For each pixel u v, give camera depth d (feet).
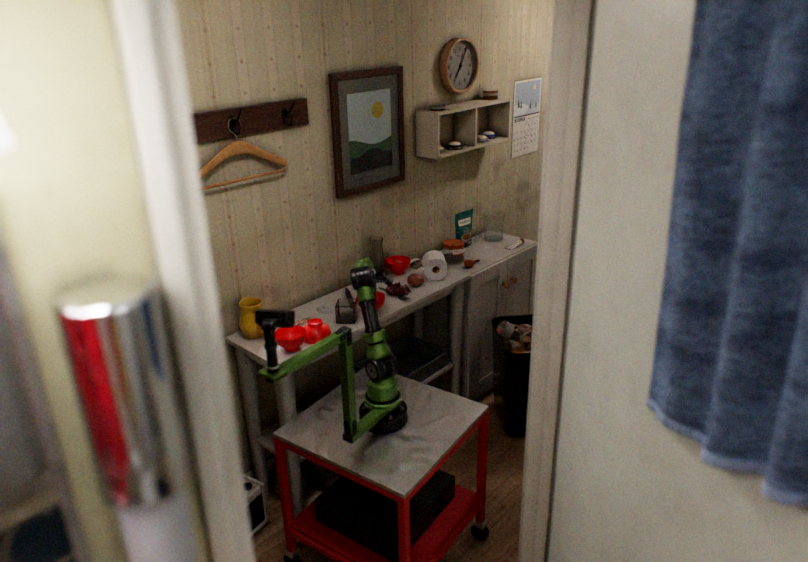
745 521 3.236
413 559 7.087
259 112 7.688
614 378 4.254
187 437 2.415
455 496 7.989
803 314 2.584
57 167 1.861
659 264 3.652
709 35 2.928
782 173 2.640
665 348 3.570
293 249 8.672
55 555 2.061
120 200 2.021
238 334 8.176
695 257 3.216
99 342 1.798
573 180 4.491
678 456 3.696
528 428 5.546
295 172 8.379
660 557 3.992
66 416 2.063
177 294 2.187
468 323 10.237
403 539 6.398
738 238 2.861
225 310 8.097
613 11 3.780
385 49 9.017
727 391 3.028
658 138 3.527
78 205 1.930
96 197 1.964
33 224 1.851
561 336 4.953
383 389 6.981
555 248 4.800
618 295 4.090
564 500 5.198
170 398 2.006
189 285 2.215
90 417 1.907
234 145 7.480
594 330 4.425
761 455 3.030
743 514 3.244
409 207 10.223
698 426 3.437
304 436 7.075
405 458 6.675
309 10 7.928
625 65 3.732
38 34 1.744
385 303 8.920
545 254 4.879
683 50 3.257
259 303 8.080
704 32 2.987
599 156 4.106
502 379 10.044
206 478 2.475
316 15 8.022
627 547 4.353
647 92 3.570
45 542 2.025
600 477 4.591
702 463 3.501
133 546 2.130
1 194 1.772
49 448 1.957
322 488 9.066
